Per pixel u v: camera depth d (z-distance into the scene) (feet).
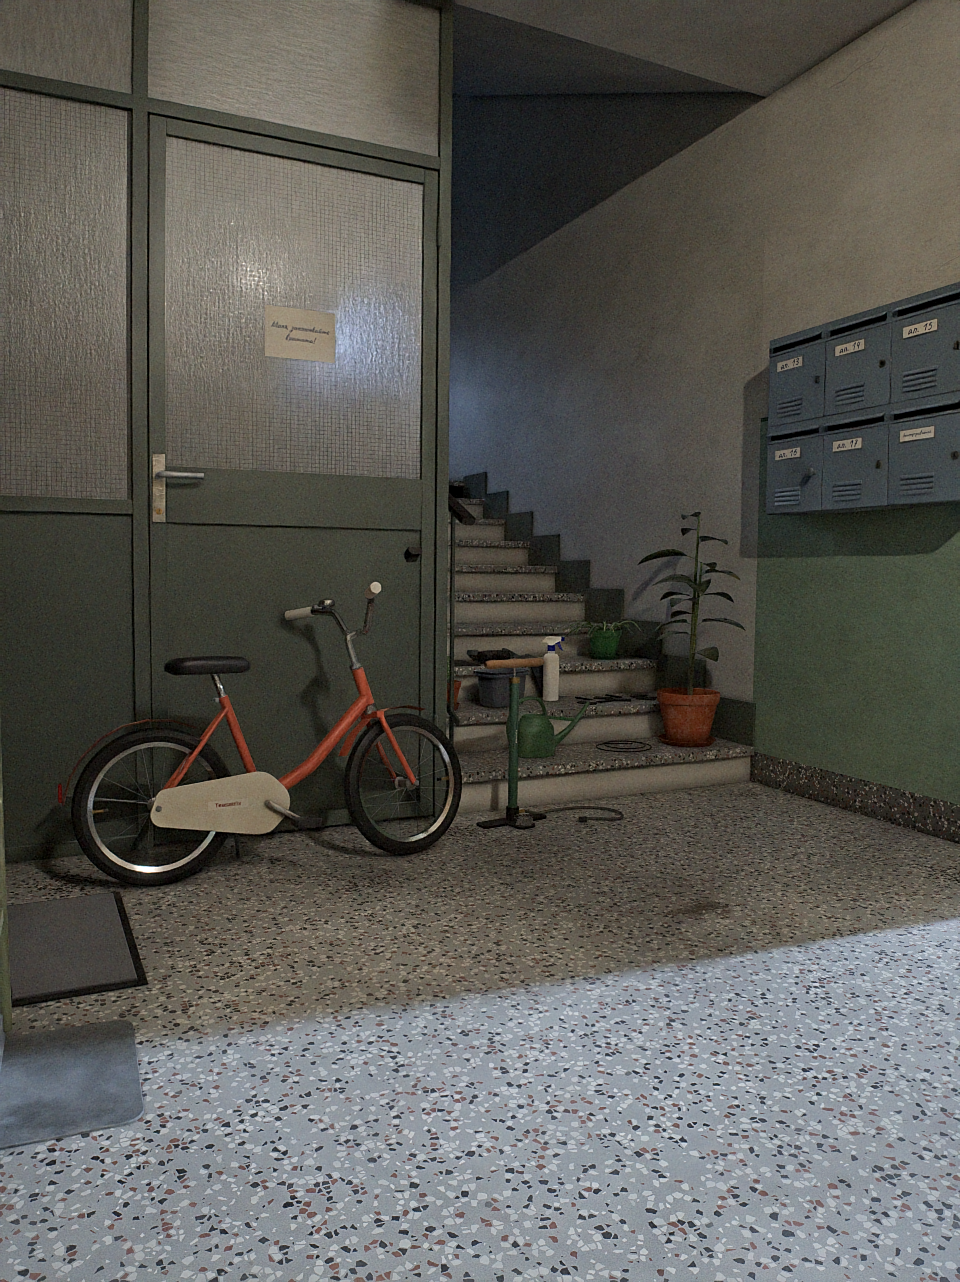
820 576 10.522
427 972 5.944
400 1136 4.175
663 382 13.179
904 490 8.957
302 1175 3.883
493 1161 4.000
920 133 9.104
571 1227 3.583
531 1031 5.179
